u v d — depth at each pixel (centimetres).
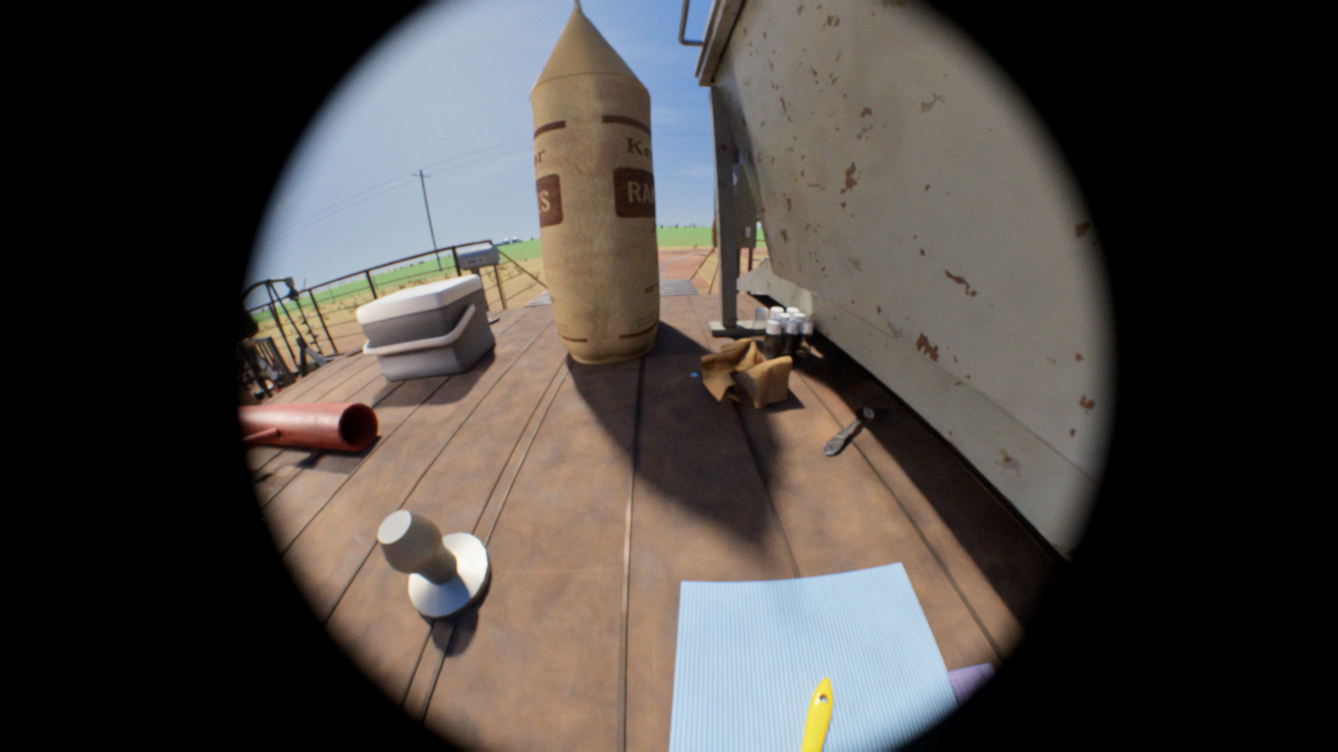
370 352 45.5
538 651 14.7
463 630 14.8
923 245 18.0
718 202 57.9
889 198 19.8
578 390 49.6
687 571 21.8
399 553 13.2
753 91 34.1
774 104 30.7
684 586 20.2
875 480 28.9
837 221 29.4
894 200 19.3
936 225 15.9
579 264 45.5
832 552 21.9
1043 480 13.6
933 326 19.5
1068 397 8.5
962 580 15.9
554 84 30.9
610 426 40.7
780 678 13.0
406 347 47.3
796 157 32.1
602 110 34.2
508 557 21.7
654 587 20.4
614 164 39.0
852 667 12.6
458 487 28.6
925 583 16.9
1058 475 12.3
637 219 45.2
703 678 13.5
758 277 94.6
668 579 21.1
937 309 18.6
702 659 14.8
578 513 27.3
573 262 45.2
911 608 15.2
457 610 15.5
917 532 21.6
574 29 25.3
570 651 15.1
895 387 35.3
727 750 9.2
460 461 32.5
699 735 10.1
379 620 13.1
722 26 28.1
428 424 39.2
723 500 28.9
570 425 40.8
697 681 13.3
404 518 15.0
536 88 31.9
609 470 33.1
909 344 23.4
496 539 23.3
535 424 40.8
